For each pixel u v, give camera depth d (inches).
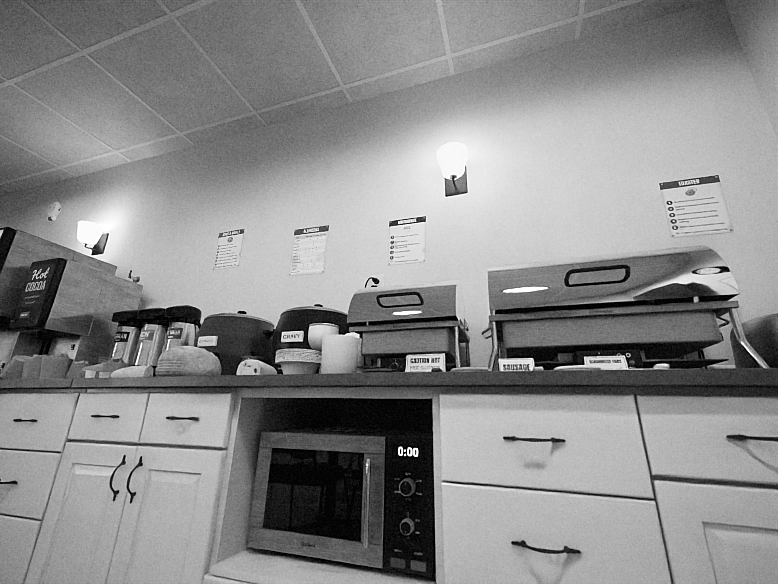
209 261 86.08
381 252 71.32
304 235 78.91
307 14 68.00
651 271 38.32
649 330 37.78
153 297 88.48
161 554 37.96
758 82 57.70
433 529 34.19
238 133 97.41
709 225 54.11
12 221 121.50
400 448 37.13
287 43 73.43
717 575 24.55
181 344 69.75
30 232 115.80
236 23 69.97
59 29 72.18
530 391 32.07
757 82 57.91
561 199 62.77
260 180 89.00
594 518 27.31
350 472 38.61
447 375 32.87
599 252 58.05
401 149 77.65
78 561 41.00
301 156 86.92
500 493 29.74
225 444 39.89
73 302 73.72
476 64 76.89
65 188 117.26
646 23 67.90
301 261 76.97
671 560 25.34
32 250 77.28
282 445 41.50
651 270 38.41
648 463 27.66
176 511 38.93
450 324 45.63
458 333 45.26
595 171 62.35
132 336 75.23
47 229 113.18
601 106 65.70
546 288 40.88
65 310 72.30
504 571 28.09
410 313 46.72
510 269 44.96
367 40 72.45
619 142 62.56
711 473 25.99
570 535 27.46
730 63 60.62
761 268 50.55
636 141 61.66
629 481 27.31
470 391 33.71
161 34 72.44
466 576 28.78
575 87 68.60
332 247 75.60
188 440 41.19
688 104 60.76
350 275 72.02
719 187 55.27
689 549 25.17
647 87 63.99
